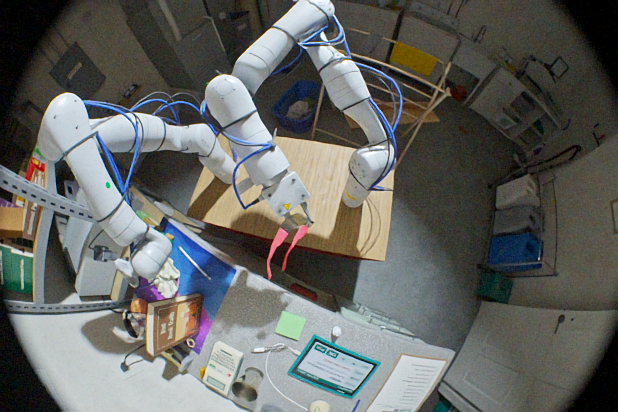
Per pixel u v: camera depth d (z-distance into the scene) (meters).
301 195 0.333
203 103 0.274
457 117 1.855
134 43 0.799
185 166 1.685
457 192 1.566
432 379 0.416
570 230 0.563
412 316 1.274
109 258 0.277
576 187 0.534
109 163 0.191
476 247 1.409
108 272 0.440
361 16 1.373
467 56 1.273
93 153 0.145
